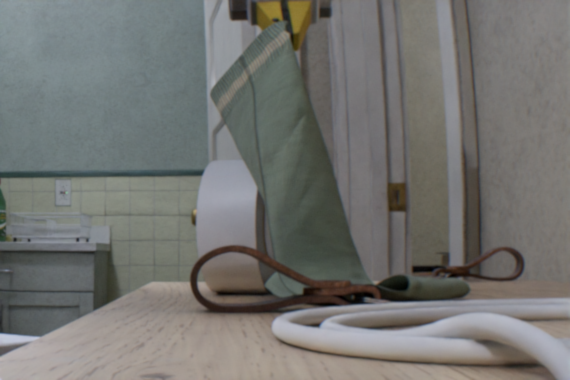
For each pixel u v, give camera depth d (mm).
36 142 4035
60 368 184
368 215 1707
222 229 485
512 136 726
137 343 235
